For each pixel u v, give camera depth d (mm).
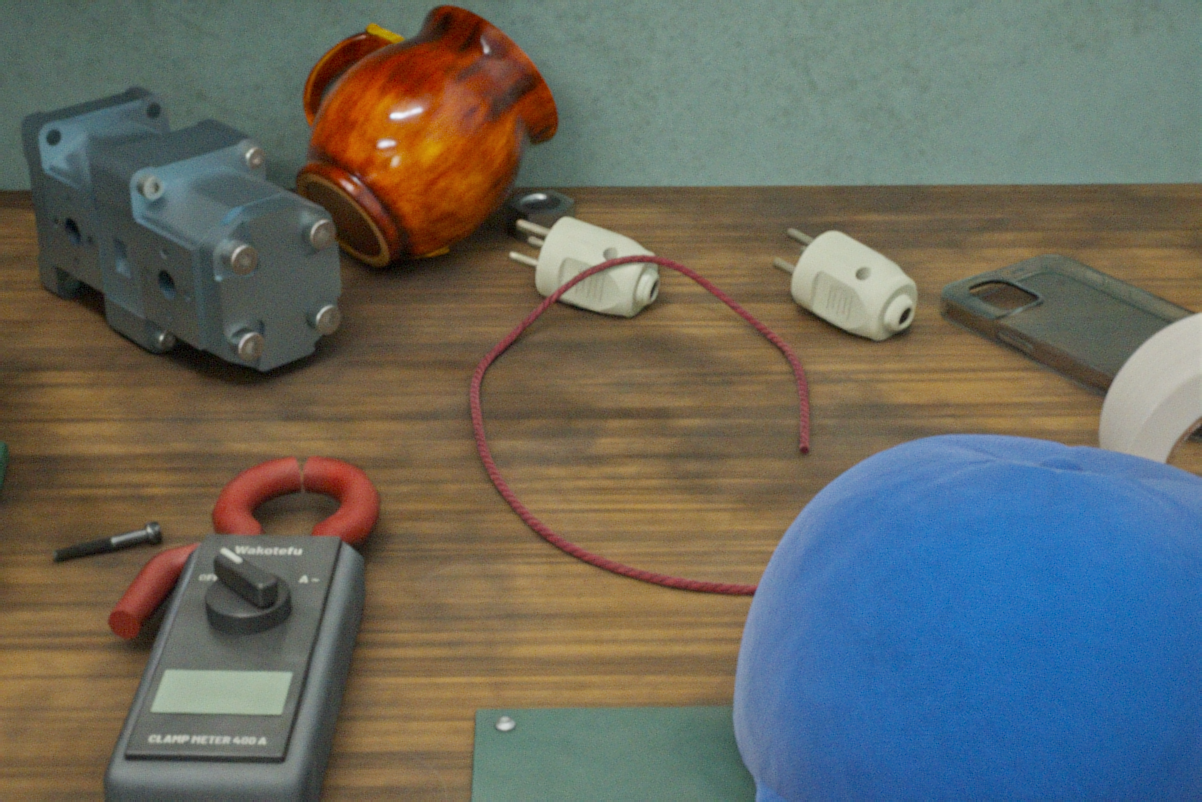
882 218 1072
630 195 1099
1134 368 755
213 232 873
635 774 664
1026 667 572
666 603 755
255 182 904
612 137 1101
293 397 896
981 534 584
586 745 677
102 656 725
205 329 890
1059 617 569
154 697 649
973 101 1096
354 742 682
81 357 929
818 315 962
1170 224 1066
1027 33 1080
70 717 693
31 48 1072
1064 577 572
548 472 839
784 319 966
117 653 726
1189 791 576
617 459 849
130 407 888
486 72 991
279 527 801
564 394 899
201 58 1076
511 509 813
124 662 722
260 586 675
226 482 832
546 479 834
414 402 892
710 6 1069
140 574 734
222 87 1084
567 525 803
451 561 780
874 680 594
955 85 1092
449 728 689
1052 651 569
